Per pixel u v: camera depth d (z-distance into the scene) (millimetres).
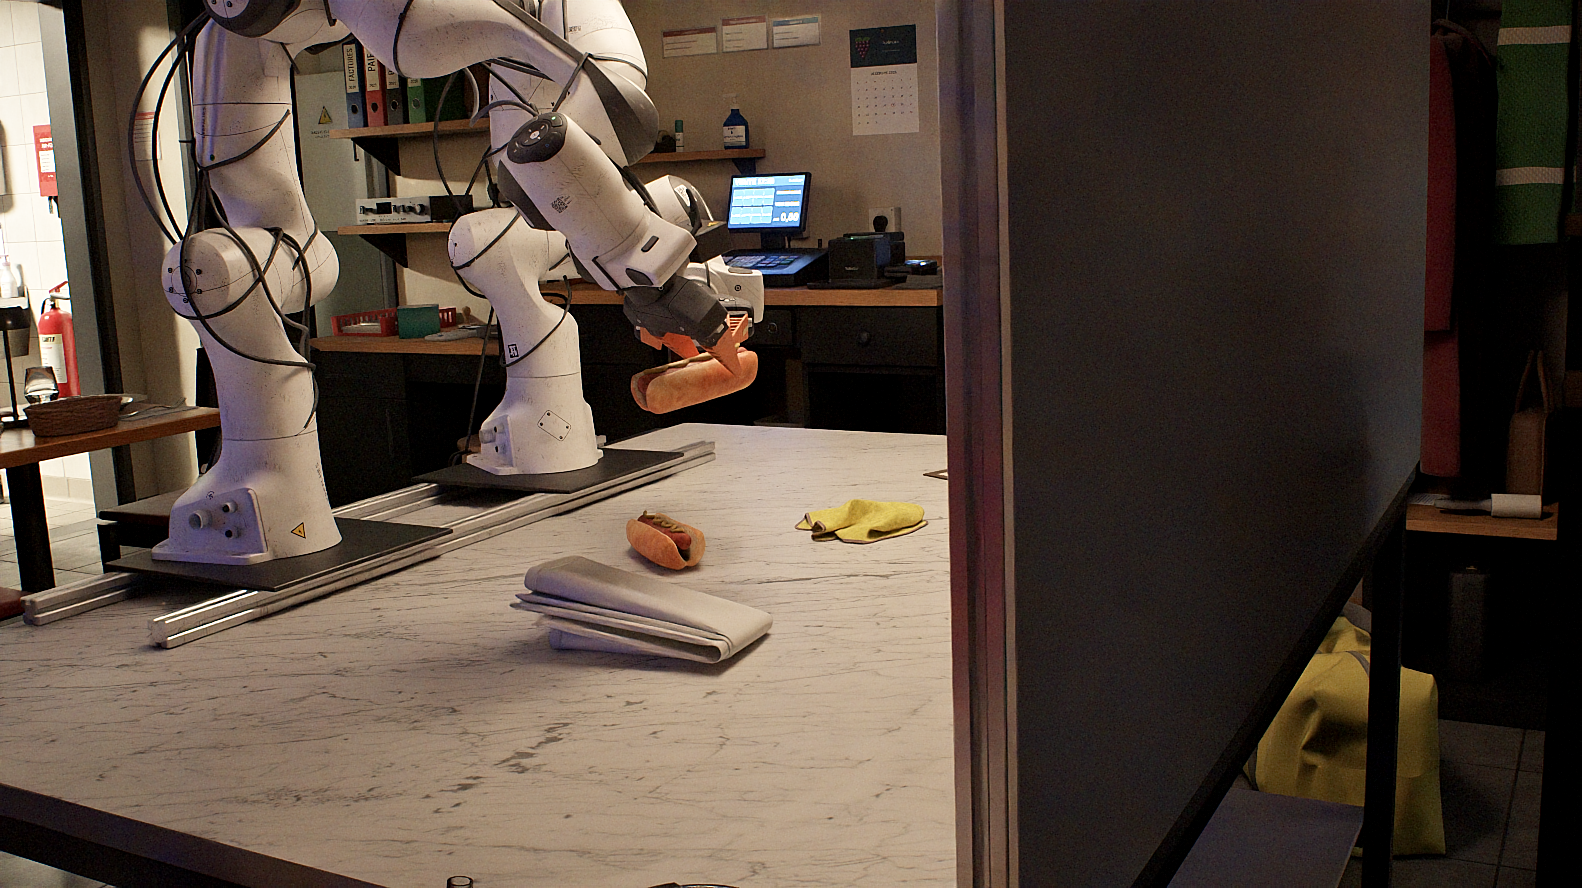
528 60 1640
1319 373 1468
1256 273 1198
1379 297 1804
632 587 1539
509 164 1498
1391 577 2263
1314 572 1499
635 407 4260
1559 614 1393
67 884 2808
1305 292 1384
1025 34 726
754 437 2691
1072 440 816
